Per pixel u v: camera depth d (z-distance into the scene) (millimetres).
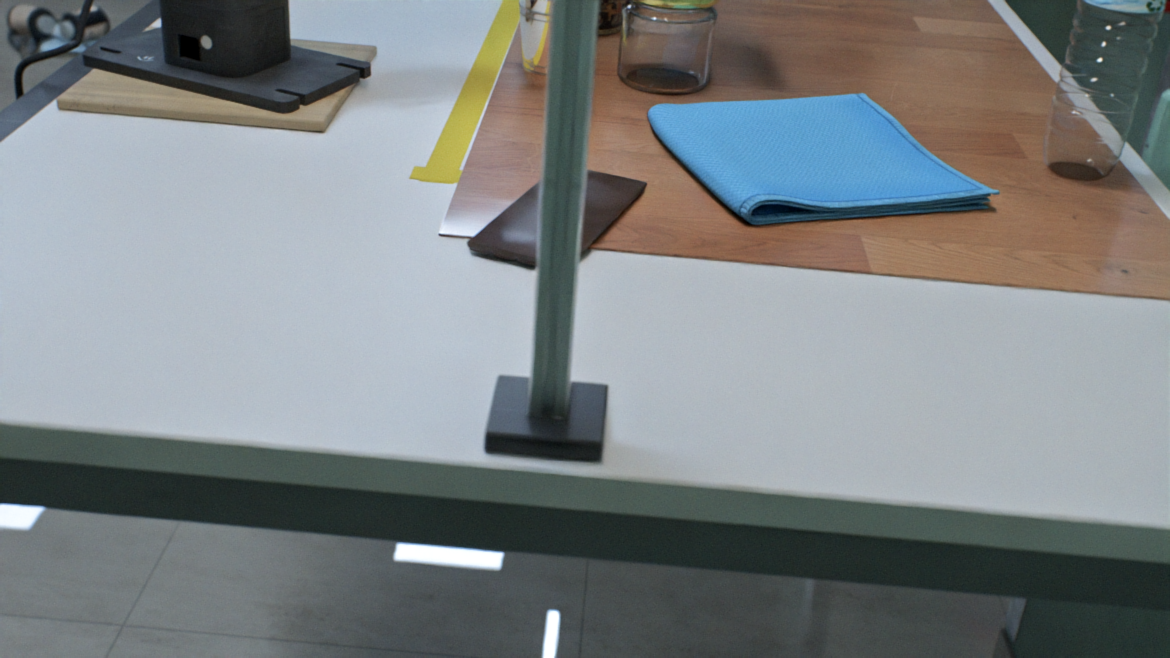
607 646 1770
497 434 662
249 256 842
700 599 1869
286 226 886
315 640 1740
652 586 1887
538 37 1147
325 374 722
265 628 1753
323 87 1083
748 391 739
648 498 662
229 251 846
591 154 1037
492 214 921
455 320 787
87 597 1781
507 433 662
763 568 691
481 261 860
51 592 1785
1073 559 678
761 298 842
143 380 703
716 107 1099
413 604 1816
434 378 727
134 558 1859
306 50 1163
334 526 693
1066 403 753
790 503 659
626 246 891
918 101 1217
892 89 1243
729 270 875
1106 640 1378
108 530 1909
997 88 1270
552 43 586
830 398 739
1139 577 681
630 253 887
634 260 878
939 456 694
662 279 856
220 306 781
